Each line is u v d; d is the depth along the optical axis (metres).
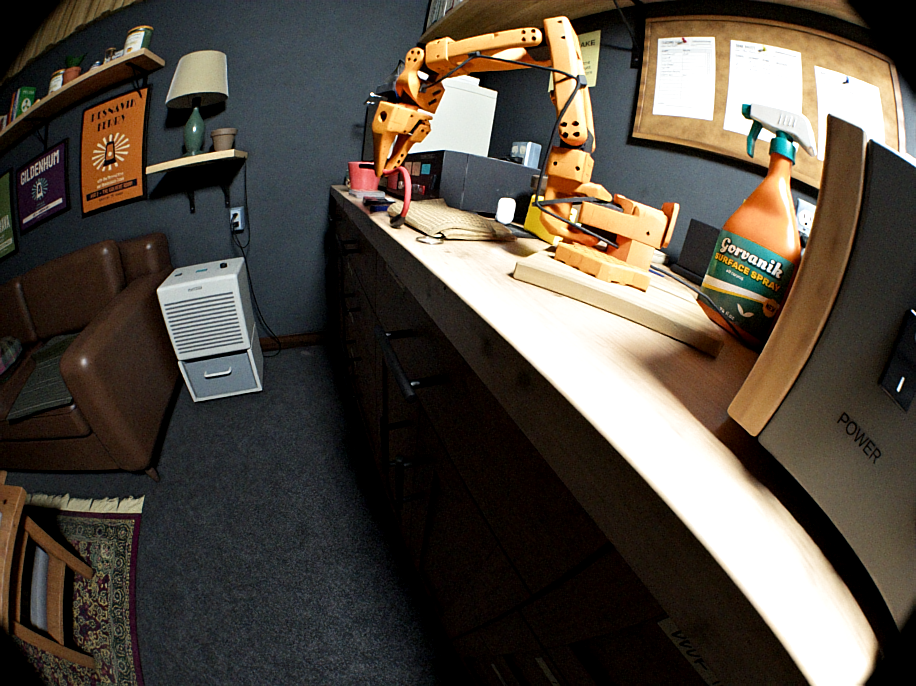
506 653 0.244
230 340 1.012
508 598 0.230
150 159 0.695
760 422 0.080
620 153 0.604
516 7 0.528
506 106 0.944
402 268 0.297
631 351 0.159
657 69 0.399
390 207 0.421
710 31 0.225
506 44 0.187
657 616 0.091
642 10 0.329
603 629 0.122
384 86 0.302
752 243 0.191
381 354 0.564
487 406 0.229
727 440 0.100
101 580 0.296
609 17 0.424
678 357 0.163
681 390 0.130
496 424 0.220
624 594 0.112
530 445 0.185
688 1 0.212
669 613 0.066
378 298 0.531
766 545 0.053
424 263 0.242
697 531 0.065
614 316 0.202
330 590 0.623
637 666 0.097
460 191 0.497
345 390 1.338
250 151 0.937
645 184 0.571
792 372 0.067
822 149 0.160
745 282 0.207
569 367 0.135
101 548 0.381
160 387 0.807
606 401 0.116
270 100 0.842
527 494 0.192
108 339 0.502
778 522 0.059
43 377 0.377
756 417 0.082
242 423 1.054
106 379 0.475
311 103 0.932
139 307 0.687
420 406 0.388
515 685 0.230
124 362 0.580
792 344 0.067
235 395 1.173
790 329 0.067
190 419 0.989
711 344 0.170
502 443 0.215
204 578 0.518
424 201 0.445
